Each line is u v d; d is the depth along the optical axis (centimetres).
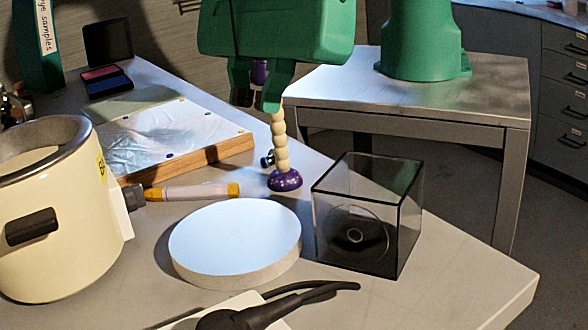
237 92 42.7
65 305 37.6
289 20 35.3
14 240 30.4
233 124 67.6
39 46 106.2
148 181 57.5
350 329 33.5
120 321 35.8
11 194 31.6
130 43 135.0
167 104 80.1
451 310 33.7
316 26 32.8
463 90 70.8
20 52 118.7
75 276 37.0
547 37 183.6
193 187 53.1
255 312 27.5
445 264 38.9
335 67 88.8
